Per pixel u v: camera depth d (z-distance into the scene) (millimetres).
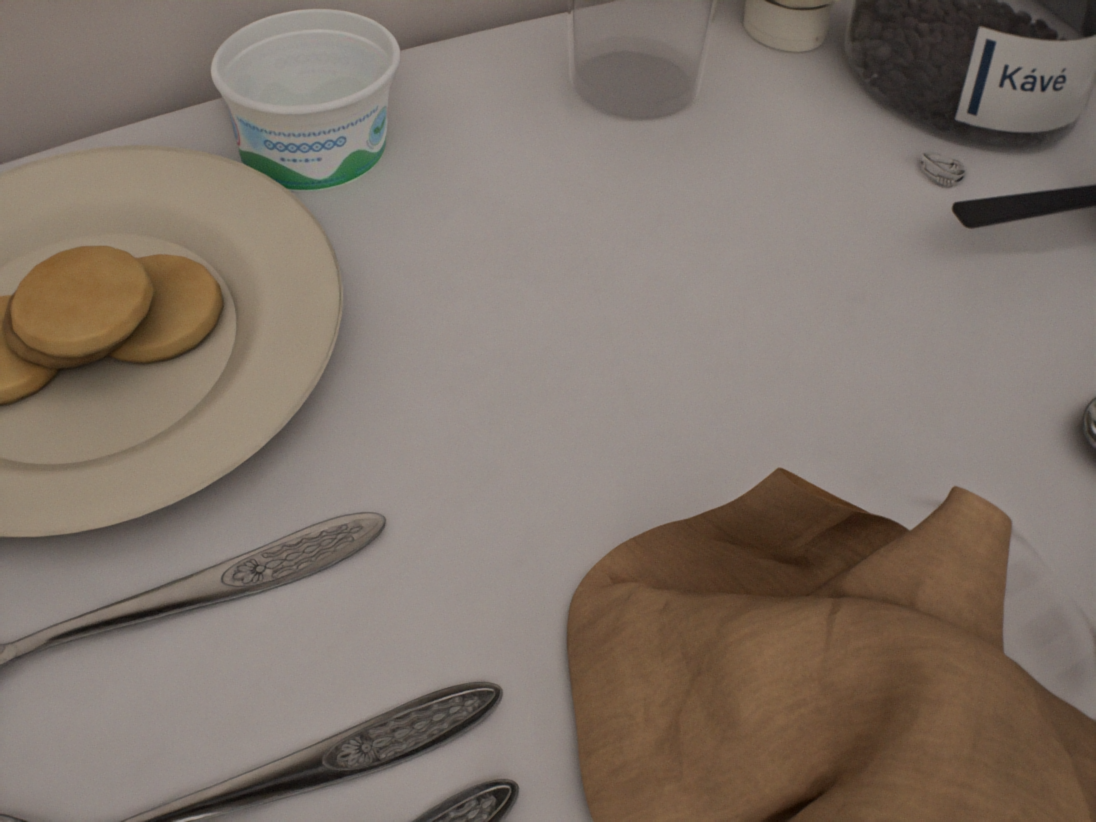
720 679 302
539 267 469
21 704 345
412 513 393
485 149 518
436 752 338
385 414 420
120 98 534
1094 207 501
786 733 291
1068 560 377
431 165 510
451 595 373
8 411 414
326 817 324
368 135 491
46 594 371
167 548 383
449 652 360
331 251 447
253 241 457
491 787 326
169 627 364
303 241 453
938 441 412
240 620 366
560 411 421
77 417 413
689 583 366
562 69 559
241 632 363
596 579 368
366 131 489
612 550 372
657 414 420
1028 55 484
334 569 379
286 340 421
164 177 481
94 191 478
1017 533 385
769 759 293
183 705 347
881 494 397
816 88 553
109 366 428
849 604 287
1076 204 461
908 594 299
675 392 427
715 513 338
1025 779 257
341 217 488
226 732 341
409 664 357
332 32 515
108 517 369
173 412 414
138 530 388
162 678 352
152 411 414
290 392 403
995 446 410
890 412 421
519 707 347
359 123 482
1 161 528
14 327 411
